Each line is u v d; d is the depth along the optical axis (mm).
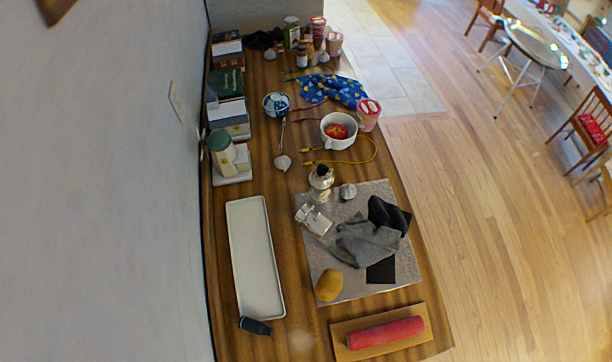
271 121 990
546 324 1388
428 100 2273
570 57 1820
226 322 679
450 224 1742
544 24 1988
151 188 467
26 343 122
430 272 750
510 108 2317
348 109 1025
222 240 784
